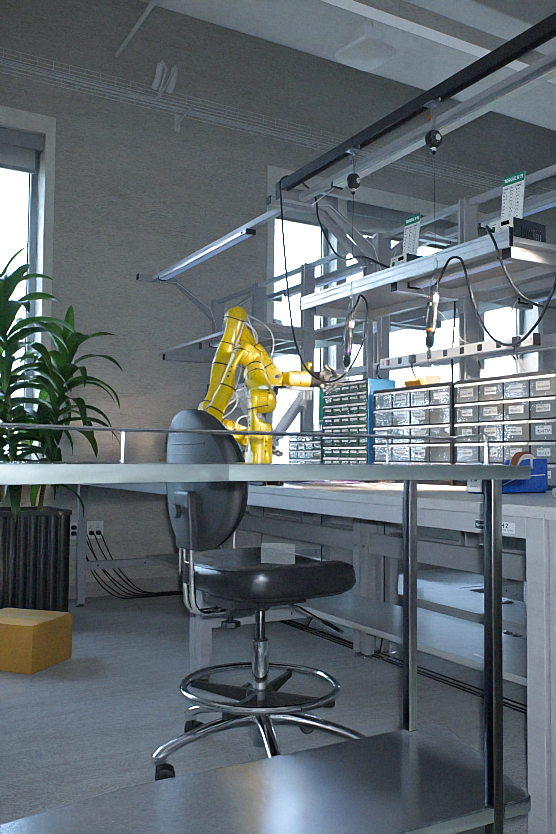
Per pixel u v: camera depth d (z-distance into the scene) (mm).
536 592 1669
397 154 2869
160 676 3267
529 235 2607
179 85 5563
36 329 4314
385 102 6494
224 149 5724
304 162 6069
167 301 5453
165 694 3019
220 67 5734
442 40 3717
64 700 2934
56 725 2660
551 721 1623
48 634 3388
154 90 5466
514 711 2853
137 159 5383
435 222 6757
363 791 1327
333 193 6175
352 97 6326
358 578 3638
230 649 3738
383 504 2134
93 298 5190
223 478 1056
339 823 1210
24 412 4670
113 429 1337
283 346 4665
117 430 1343
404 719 1636
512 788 1345
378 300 3366
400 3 3529
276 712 2105
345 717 2770
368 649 3576
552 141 7500
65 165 5131
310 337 4266
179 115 5486
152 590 5312
